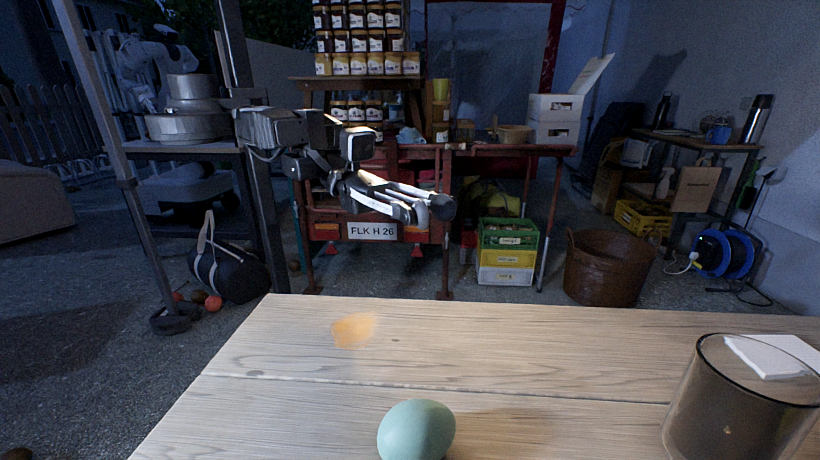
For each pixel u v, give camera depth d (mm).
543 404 382
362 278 2073
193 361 1458
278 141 517
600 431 351
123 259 2326
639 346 464
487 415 369
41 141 4054
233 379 417
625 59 3453
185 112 624
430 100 1828
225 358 450
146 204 2779
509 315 529
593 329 497
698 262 1974
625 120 3110
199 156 1969
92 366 1436
